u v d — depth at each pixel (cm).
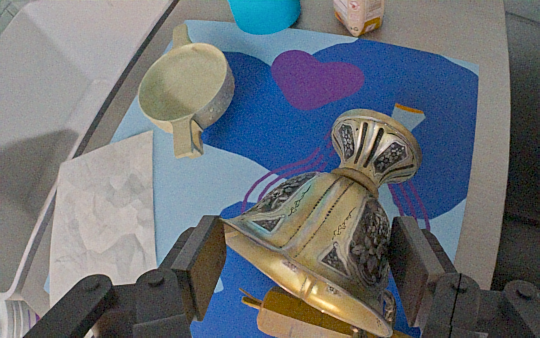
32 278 26.6
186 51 28.4
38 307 25.1
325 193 12.2
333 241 10.7
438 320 6.0
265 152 26.0
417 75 25.8
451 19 27.9
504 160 21.3
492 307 6.6
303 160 25.0
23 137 67.8
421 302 8.1
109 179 28.5
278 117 27.1
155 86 28.6
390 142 14.3
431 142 23.1
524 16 33.7
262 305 18.3
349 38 29.1
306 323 17.4
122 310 7.4
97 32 60.6
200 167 26.8
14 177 67.3
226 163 26.4
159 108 28.3
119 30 57.0
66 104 77.9
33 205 71.1
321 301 16.2
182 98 28.7
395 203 21.9
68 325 6.1
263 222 11.6
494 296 6.9
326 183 12.7
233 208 24.6
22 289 26.4
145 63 34.9
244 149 26.6
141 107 25.6
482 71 24.8
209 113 24.9
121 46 62.6
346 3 26.0
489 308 6.6
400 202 21.9
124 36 58.5
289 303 18.2
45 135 73.9
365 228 11.4
